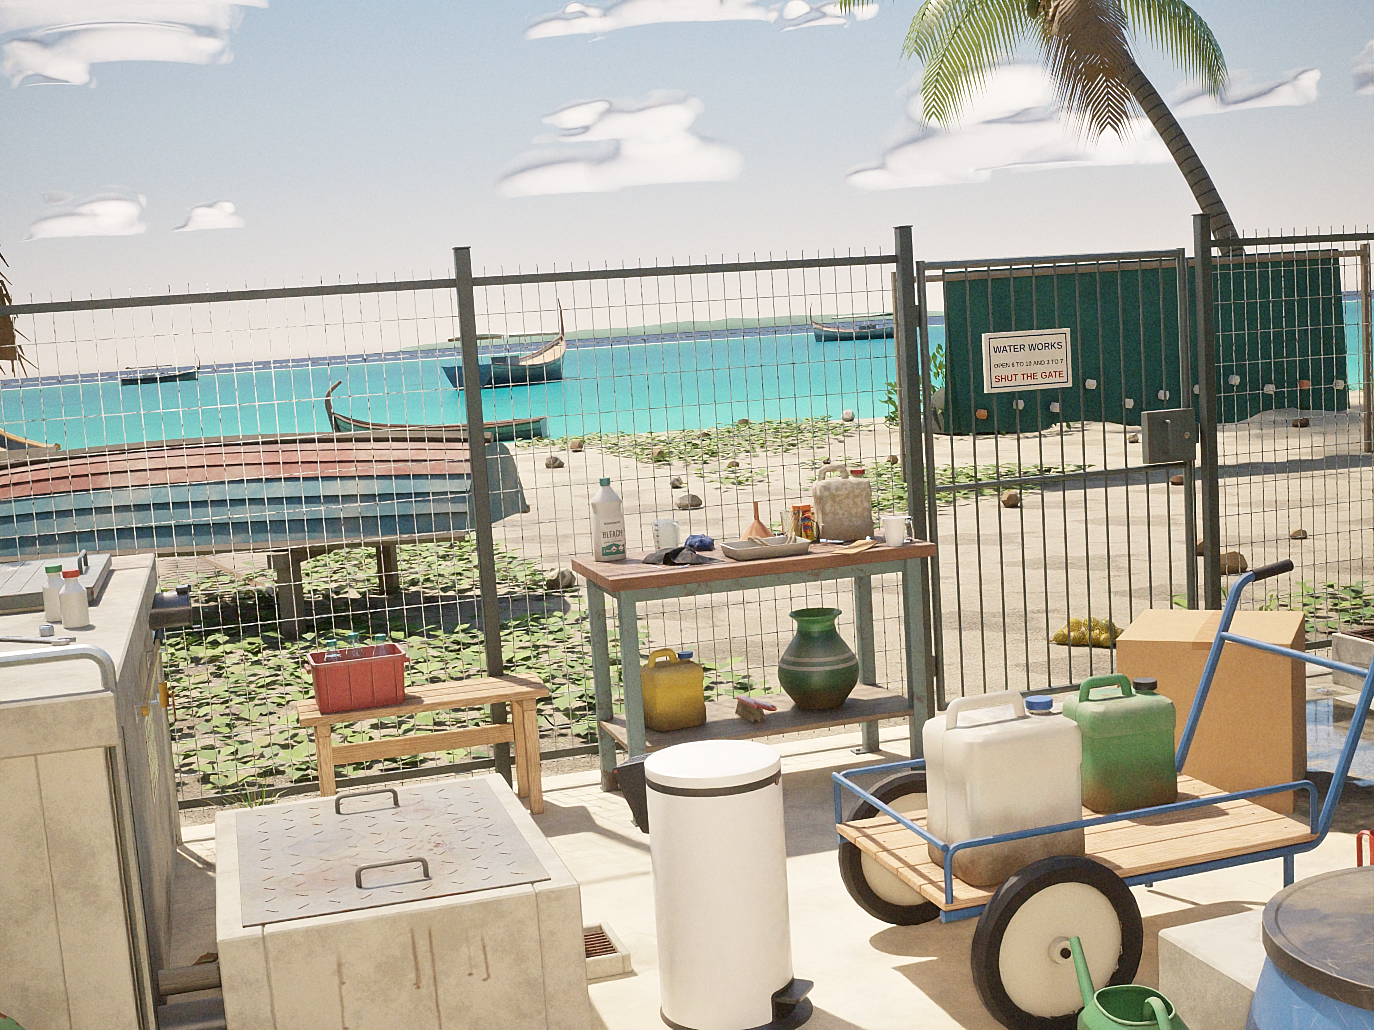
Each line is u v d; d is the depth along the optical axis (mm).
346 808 3823
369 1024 3105
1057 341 5915
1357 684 6036
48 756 2847
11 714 2794
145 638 4520
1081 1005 3332
